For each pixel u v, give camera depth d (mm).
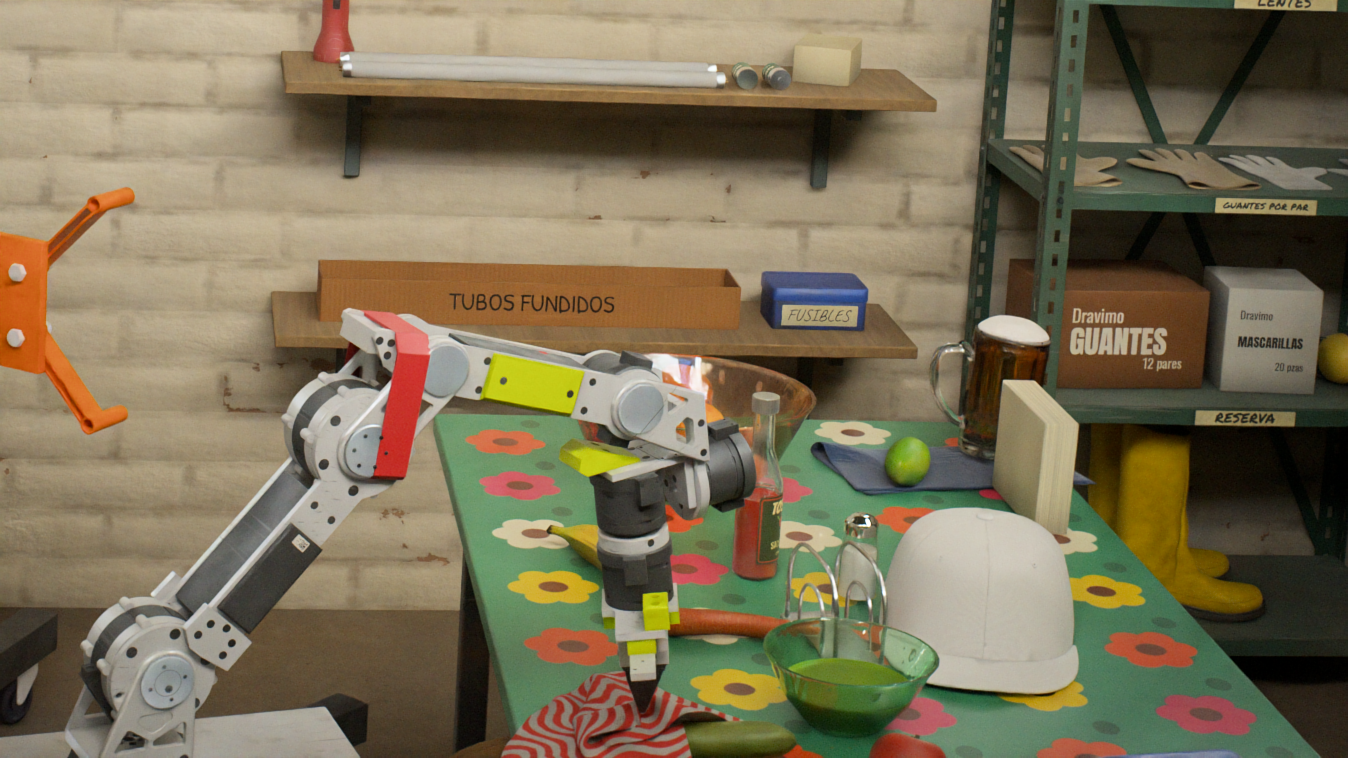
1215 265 4685
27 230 4459
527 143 4529
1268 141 4676
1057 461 2945
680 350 4341
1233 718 2501
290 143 4487
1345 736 4326
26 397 4505
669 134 4553
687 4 4519
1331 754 4256
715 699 2483
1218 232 4693
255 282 4516
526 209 4546
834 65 4389
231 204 4493
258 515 2157
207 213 4493
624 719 2330
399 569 4627
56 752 2296
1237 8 4218
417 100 4496
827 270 4625
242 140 4474
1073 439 2943
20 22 4405
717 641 2617
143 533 4564
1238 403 4345
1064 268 4252
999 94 4590
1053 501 2953
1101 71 4617
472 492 2998
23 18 4404
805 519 2968
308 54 4429
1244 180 4318
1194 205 4262
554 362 2231
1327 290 4732
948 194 4623
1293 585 4636
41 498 4536
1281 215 4694
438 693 4309
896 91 4376
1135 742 2438
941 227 4637
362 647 4474
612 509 2277
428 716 4222
